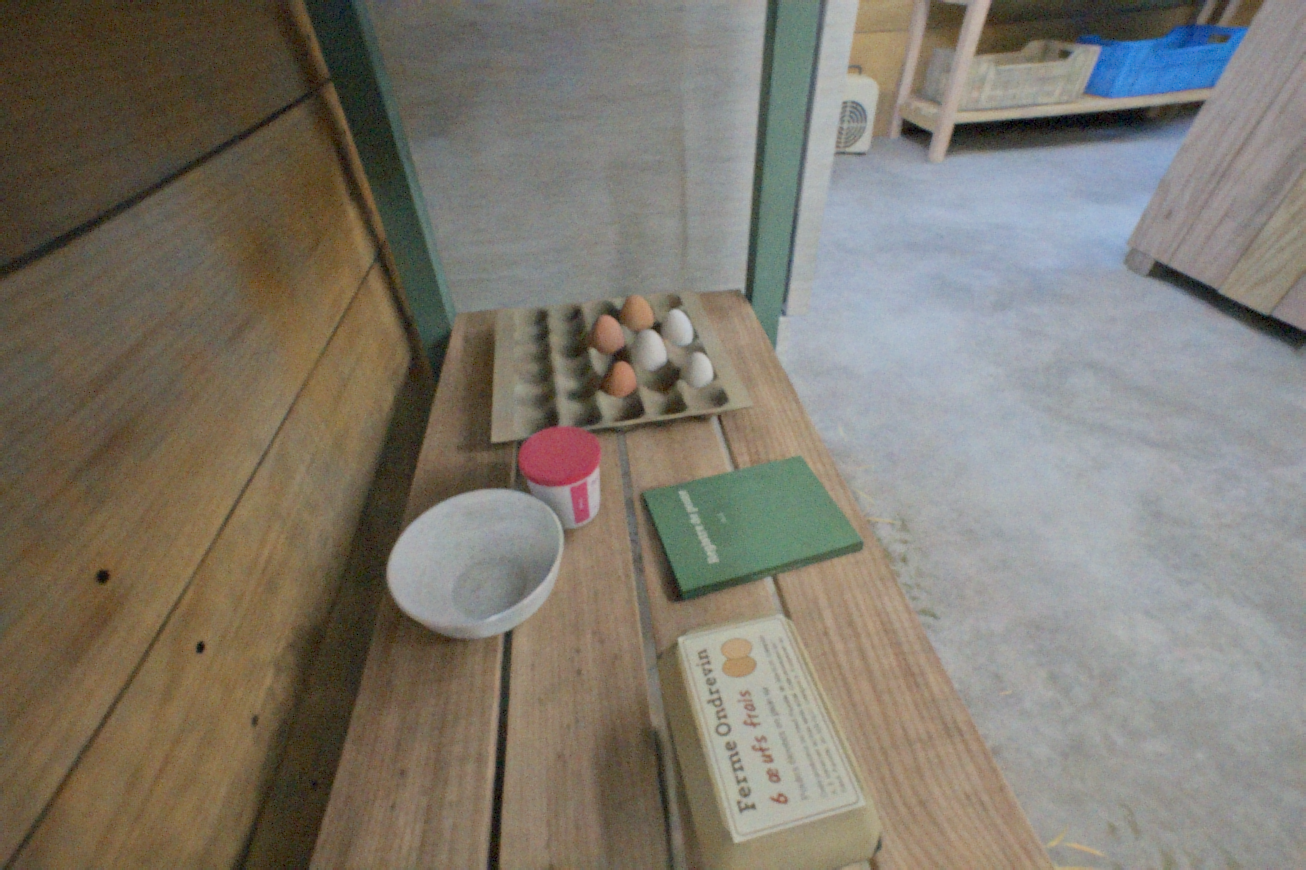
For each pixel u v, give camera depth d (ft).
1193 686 2.319
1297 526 2.922
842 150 7.941
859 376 3.975
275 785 1.484
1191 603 2.598
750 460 2.051
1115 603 2.600
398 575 1.514
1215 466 3.248
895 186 6.973
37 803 0.935
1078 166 7.359
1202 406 3.652
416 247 2.526
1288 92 3.967
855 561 1.711
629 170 2.902
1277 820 1.991
